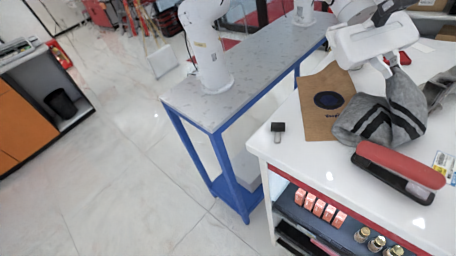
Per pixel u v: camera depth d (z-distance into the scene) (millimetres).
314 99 545
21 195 1765
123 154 1852
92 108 2358
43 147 2142
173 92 826
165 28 3367
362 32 386
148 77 2714
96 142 2048
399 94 374
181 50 3063
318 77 599
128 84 2712
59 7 5910
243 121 1827
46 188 1761
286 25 1049
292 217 686
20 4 3100
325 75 583
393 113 382
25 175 1941
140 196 1521
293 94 577
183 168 1620
